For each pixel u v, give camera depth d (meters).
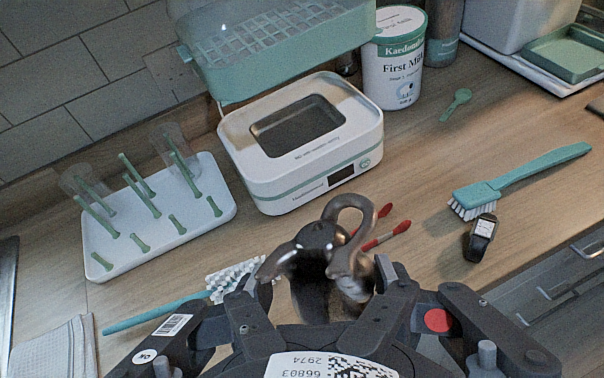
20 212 0.795
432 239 0.575
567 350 1.231
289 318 0.548
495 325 0.117
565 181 0.587
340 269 0.163
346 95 0.688
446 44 0.775
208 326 0.157
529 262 0.528
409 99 0.753
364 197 0.187
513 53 0.759
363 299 0.180
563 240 0.531
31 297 0.674
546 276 0.746
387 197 0.641
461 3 0.716
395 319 0.119
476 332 0.119
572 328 1.266
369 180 0.672
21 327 0.639
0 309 0.670
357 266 0.171
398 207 0.624
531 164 0.579
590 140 0.624
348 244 0.170
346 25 0.462
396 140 0.717
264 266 0.182
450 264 0.545
